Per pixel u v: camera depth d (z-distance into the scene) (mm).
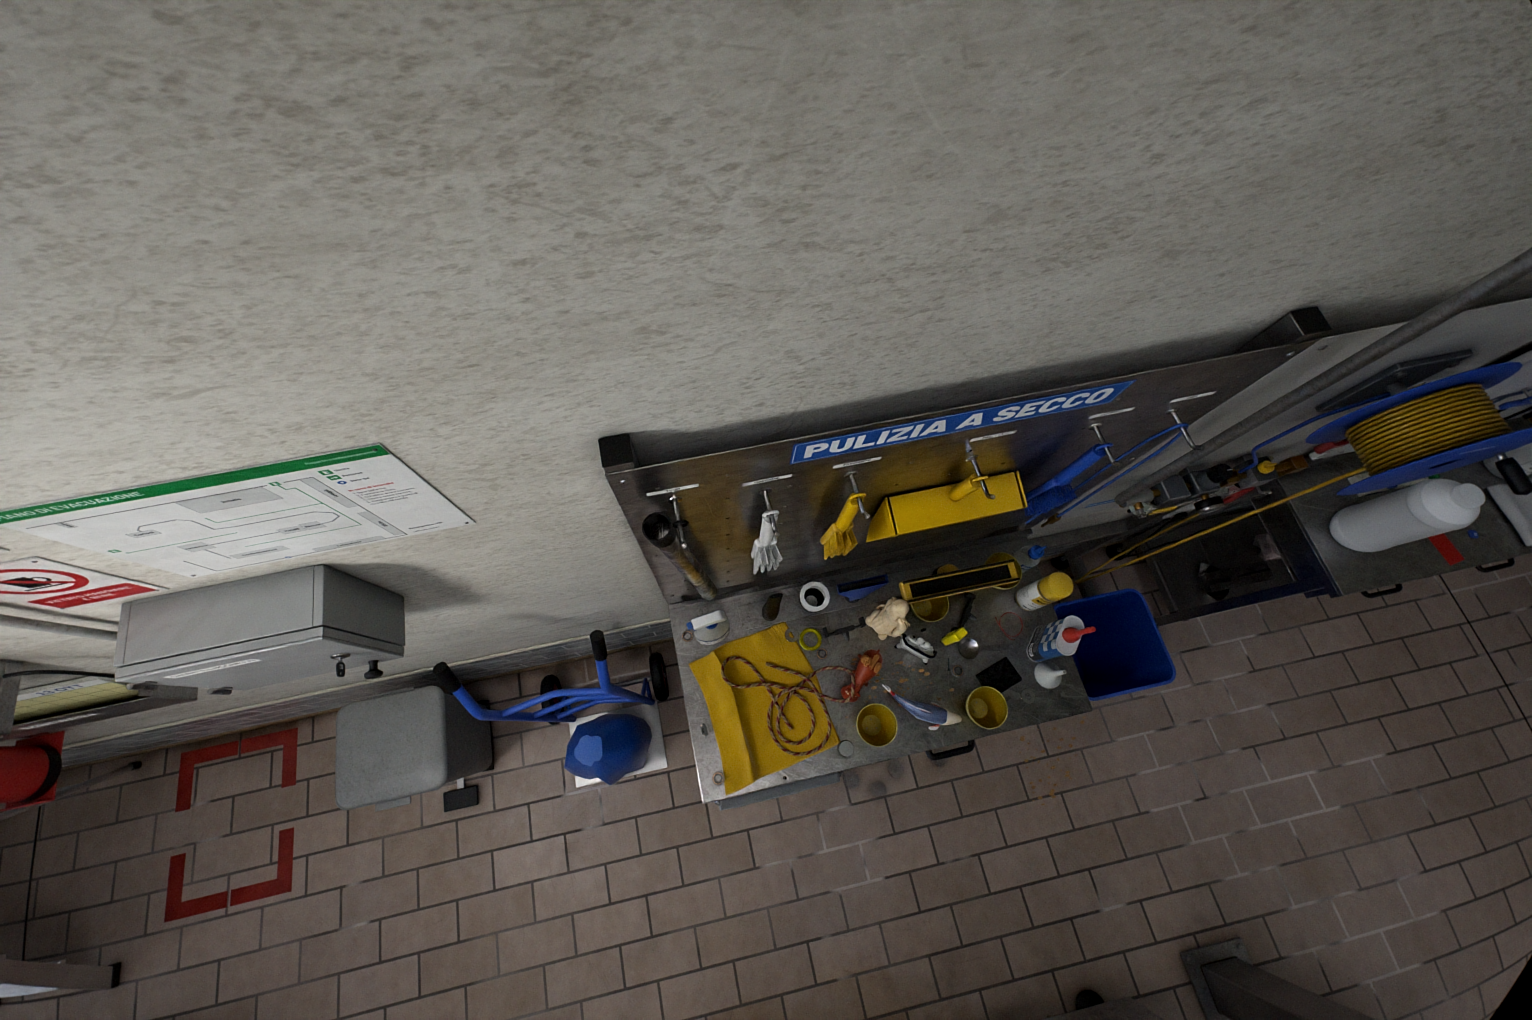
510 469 855
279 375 579
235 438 656
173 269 452
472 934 2190
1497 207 764
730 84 409
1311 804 2364
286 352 553
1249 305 866
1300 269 803
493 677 2470
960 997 2141
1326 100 538
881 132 470
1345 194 672
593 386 709
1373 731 2458
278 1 319
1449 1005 2142
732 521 1124
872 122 460
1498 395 1514
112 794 2334
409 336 567
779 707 1644
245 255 453
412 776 1864
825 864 2275
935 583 1622
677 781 2367
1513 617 2620
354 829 2299
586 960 2166
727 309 630
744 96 419
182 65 337
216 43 331
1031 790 2369
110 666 1302
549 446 818
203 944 2174
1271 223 692
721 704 1643
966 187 541
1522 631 2600
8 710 1116
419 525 958
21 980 1853
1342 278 851
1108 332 851
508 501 952
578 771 2048
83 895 2222
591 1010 2118
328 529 903
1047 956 2185
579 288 557
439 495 877
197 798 2331
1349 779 2396
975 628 1730
